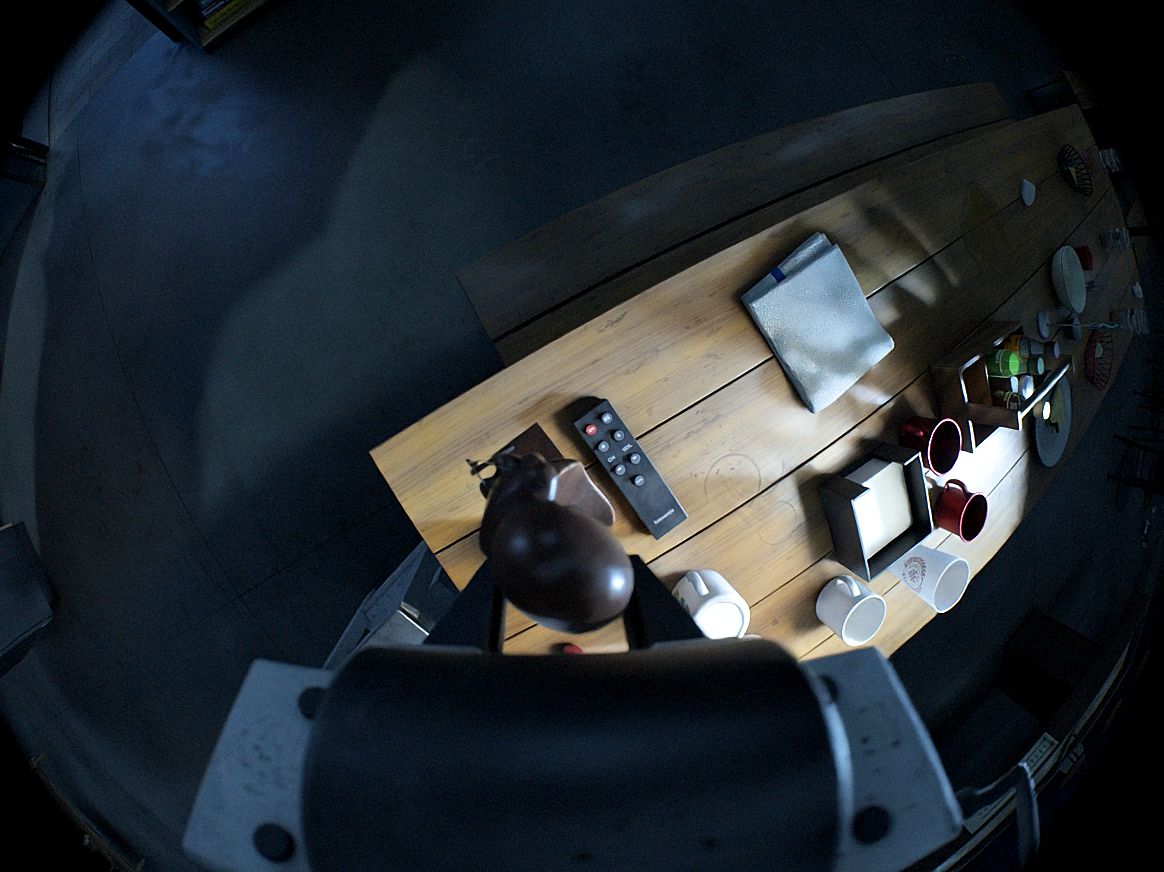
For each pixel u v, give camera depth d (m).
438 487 0.620
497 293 0.881
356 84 1.170
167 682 1.391
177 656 1.379
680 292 0.611
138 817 1.511
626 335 0.613
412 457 0.612
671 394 0.629
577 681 0.050
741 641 0.059
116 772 1.447
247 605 1.375
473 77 1.205
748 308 0.615
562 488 0.246
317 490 1.345
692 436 0.639
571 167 1.277
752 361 0.632
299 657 1.417
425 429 0.608
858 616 0.675
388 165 1.228
